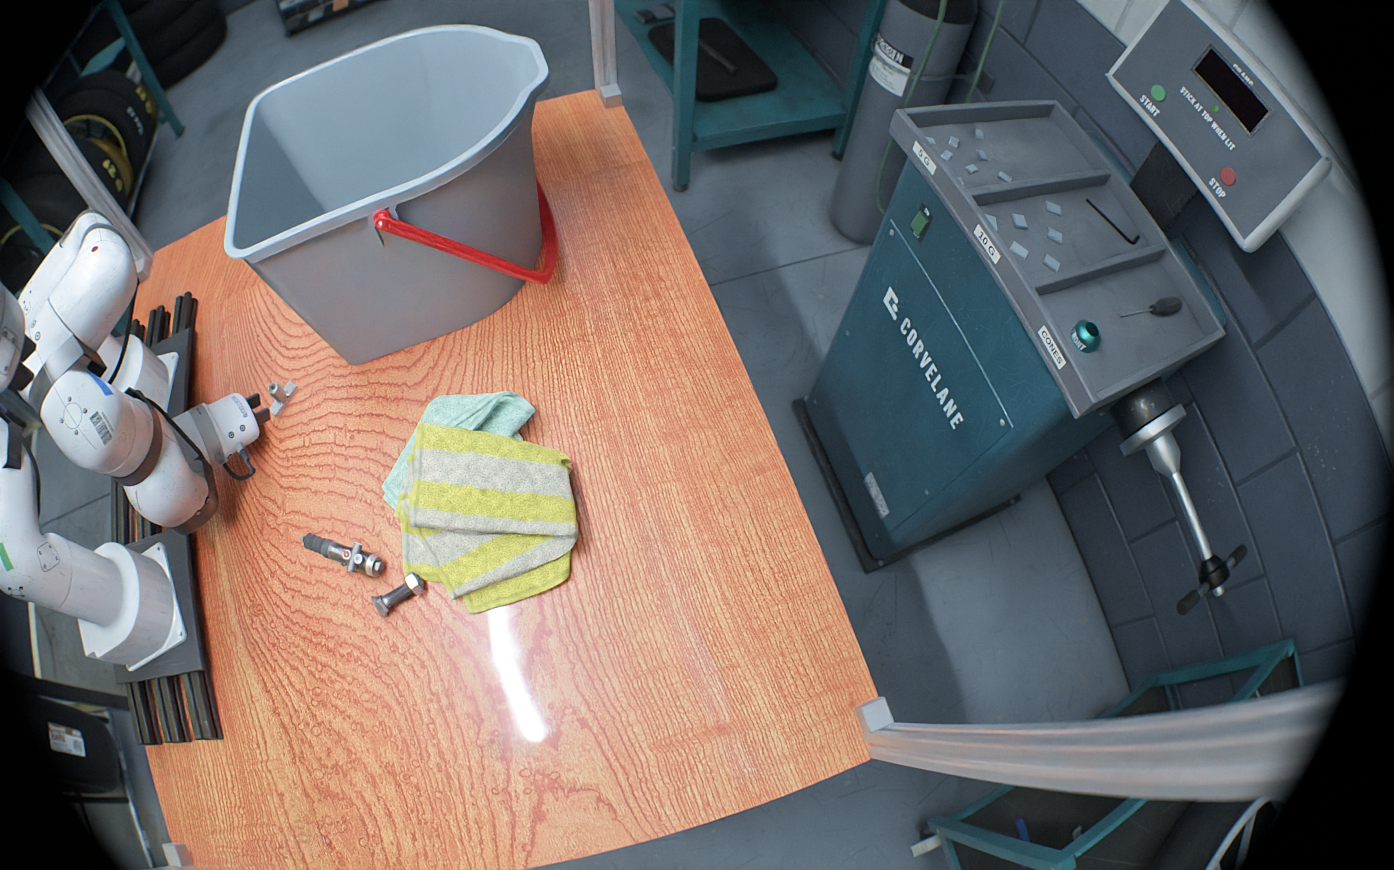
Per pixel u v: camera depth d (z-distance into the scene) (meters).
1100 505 1.351
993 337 0.783
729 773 0.569
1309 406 0.683
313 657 0.594
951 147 0.797
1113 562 1.334
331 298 0.611
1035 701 1.308
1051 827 1.026
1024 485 1.322
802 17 1.929
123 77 1.522
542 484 0.642
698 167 1.947
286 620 0.609
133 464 0.436
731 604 0.640
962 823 0.978
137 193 1.815
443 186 0.550
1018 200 0.762
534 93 0.581
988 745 0.332
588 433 0.712
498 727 0.580
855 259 1.815
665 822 0.546
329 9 2.399
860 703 0.598
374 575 0.625
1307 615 0.707
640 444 0.709
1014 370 0.759
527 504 0.635
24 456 0.380
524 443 0.650
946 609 1.411
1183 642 1.092
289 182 0.674
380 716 0.575
